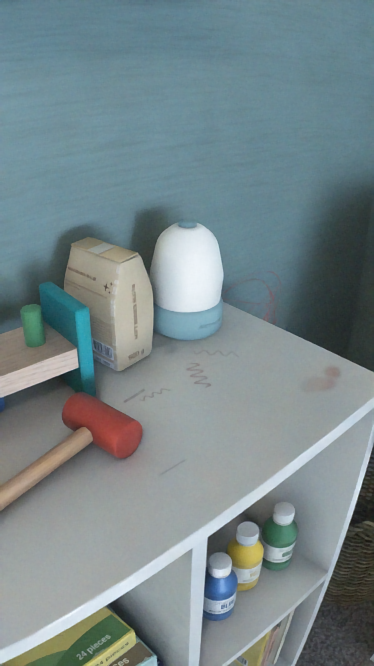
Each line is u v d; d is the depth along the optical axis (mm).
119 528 413
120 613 645
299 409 556
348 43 893
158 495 447
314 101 889
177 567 466
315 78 867
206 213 813
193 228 637
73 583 363
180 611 501
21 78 524
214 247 642
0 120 530
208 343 669
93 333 600
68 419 496
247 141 814
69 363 529
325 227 1064
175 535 409
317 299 1147
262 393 580
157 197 734
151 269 662
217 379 601
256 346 665
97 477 463
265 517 840
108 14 558
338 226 1099
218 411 551
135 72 624
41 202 612
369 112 1027
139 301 587
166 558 397
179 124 708
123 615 640
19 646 313
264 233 932
